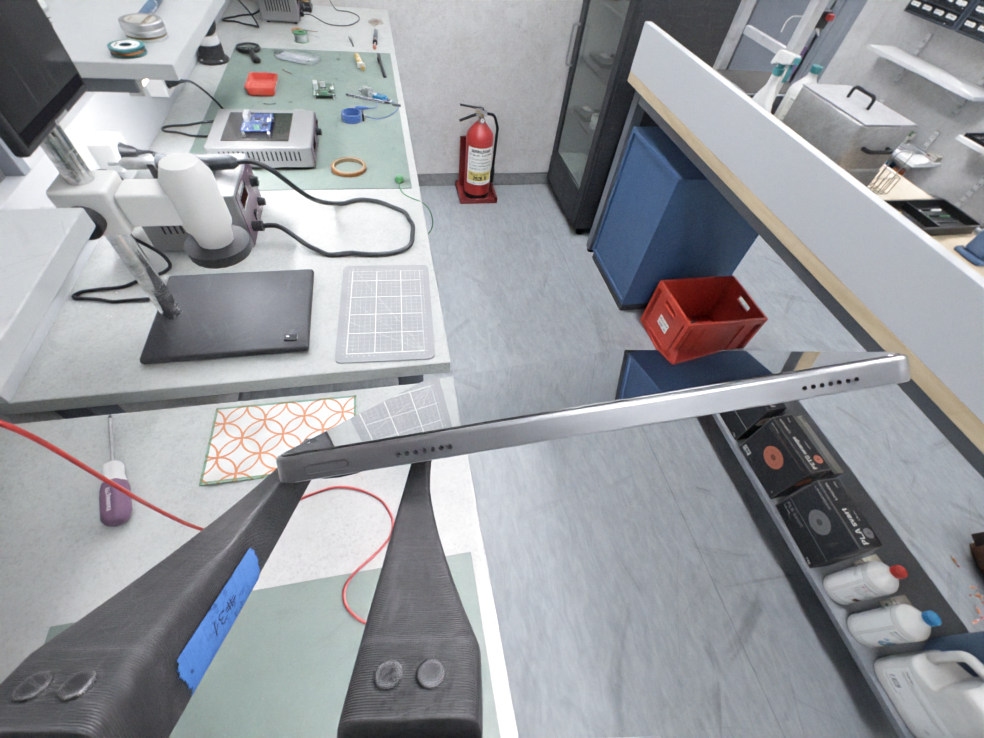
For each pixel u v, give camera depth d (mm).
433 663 67
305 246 940
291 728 469
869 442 1899
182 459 641
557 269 2426
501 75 2406
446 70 2336
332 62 1606
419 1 2086
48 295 374
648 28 1715
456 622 74
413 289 904
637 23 1802
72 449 634
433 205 2695
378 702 62
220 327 775
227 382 729
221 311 798
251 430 675
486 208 2730
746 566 1520
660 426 1847
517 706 1222
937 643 1218
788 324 2326
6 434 639
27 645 492
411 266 948
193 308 797
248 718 471
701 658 1336
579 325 2172
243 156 920
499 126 2622
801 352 144
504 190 2880
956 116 2261
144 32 674
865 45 2646
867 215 995
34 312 358
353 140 1265
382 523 612
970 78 2193
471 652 70
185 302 804
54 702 63
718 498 1668
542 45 2330
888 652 1229
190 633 80
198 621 83
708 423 1880
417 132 2559
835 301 1134
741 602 1446
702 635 1375
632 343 2130
